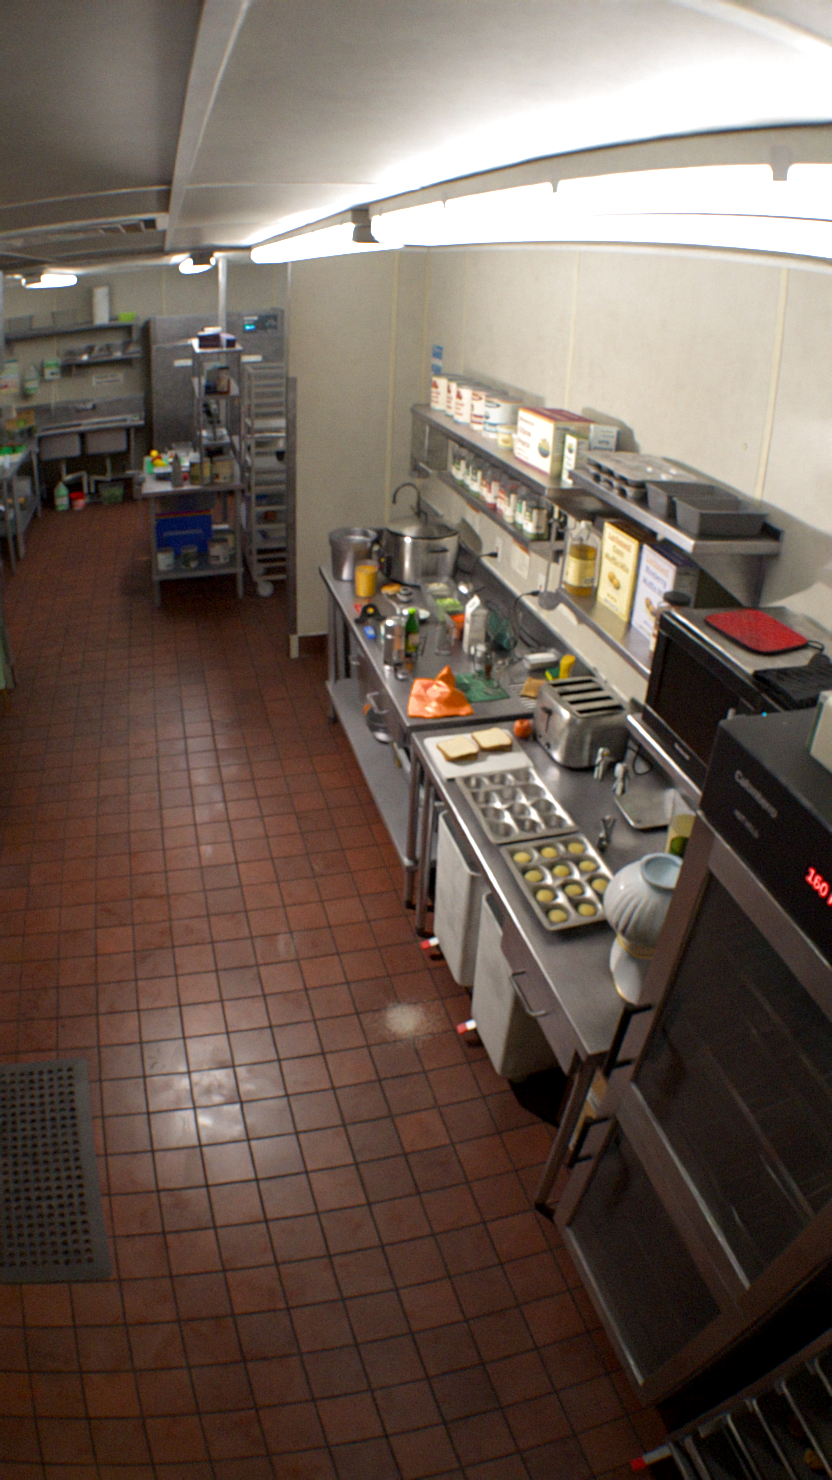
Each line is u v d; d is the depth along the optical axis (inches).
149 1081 104.05
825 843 40.88
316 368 178.41
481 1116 102.50
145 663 209.35
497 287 138.99
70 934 126.90
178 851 147.00
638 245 91.60
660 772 108.71
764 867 46.39
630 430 106.04
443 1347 73.38
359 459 192.53
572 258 111.30
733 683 66.36
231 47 16.58
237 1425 62.92
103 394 332.16
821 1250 39.27
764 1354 68.77
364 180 49.13
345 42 16.68
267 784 166.16
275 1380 68.56
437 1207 90.25
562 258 114.18
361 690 173.08
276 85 21.48
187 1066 107.10
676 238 33.87
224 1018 115.23
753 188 22.25
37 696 193.06
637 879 72.38
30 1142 92.04
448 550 156.09
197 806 158.81
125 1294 75.85
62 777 164.57
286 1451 60.66
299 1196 90.74
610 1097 68.20
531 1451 61.15
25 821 151.25
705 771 71.74
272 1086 105.36
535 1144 98.53
